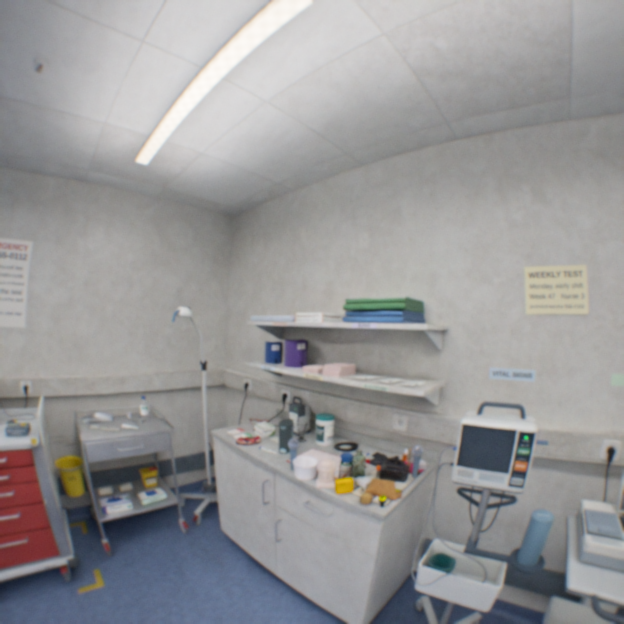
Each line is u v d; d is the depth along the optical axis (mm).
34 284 1420
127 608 899
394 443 1477
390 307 1243
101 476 1691
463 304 1291
